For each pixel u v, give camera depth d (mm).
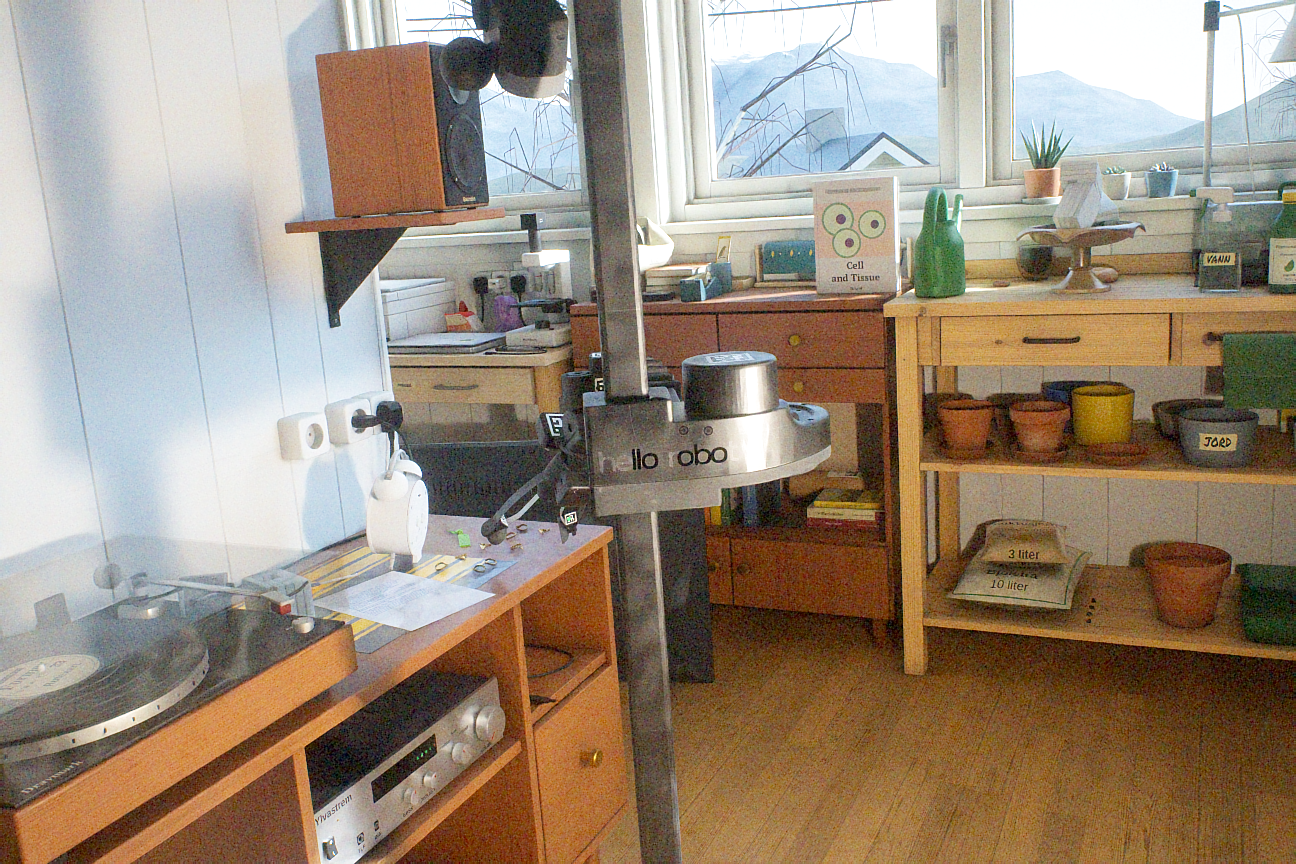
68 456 1463
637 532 1039
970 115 2919
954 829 2072
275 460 1790
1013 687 2603
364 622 1512
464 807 1733
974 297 2523
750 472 1022
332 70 1704
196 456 1649
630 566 1045
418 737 1471
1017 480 2995
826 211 2759
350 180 1734
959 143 2945
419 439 3765
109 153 1506
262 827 1272
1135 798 2128
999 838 2035
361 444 1972
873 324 2640
